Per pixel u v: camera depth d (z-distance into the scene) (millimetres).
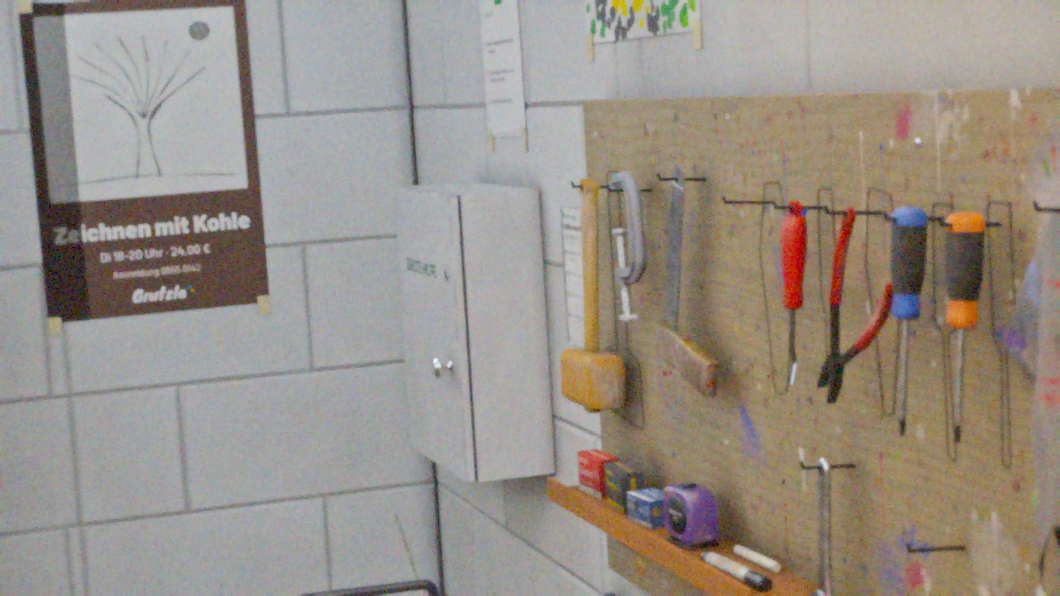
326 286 3746
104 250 3606
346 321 3765
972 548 1794
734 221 2247
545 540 3186
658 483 2563
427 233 3142
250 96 3665
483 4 3241
